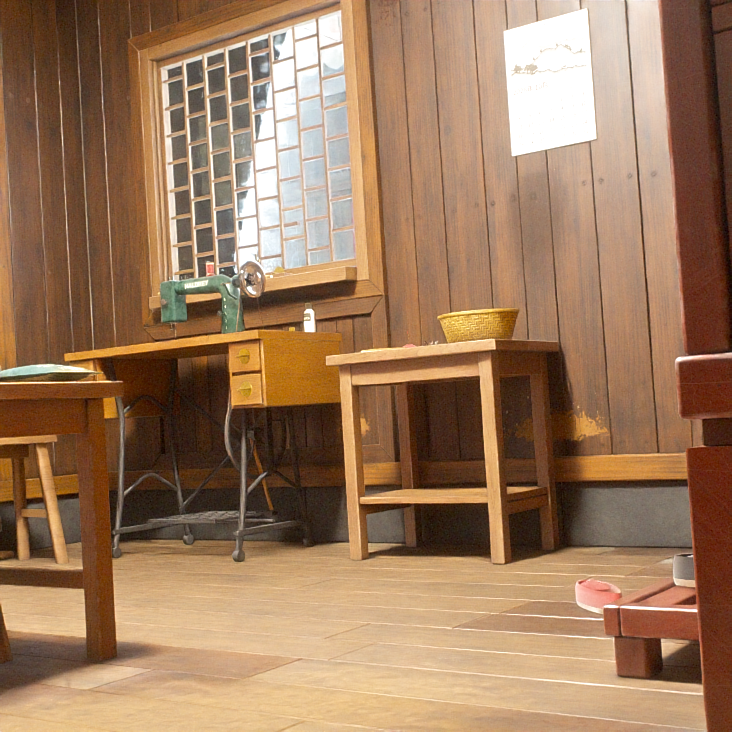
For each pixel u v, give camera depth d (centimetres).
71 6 499.6
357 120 410.1
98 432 229.9
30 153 475.2
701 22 122.8
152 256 470.9
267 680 200.8
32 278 471.2
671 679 183.4
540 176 370.2
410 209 399.5
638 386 350.9
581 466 359.5
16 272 464.8
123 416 418.5
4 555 429.3
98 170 493.1
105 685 204.5
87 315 493.9
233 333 373.0
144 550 431.7
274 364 372.4
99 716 182.4
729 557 120.3
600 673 190.4
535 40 370.3
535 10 371.1
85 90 497.9
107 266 489.9
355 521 361.0
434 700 180.0
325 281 409.9
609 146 356.3
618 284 354.6
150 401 434.8
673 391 344.5
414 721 167.8
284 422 409.3
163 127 473.0
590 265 360.1
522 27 373.0
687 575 200.3
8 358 458.4
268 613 271.1
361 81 408.8
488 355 333.0
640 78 350.4
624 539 353.7
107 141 489.8
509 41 375.8
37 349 470.6
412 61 398.9
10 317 460.7
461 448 387.5
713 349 122.1
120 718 180.3
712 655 121.3
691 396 122.6
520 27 373.5
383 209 406.2
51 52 488.4
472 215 384.9
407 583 305.9
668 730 155.3
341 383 364.2
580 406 362.1
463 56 386.8
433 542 394.0
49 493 405.6
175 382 446.6
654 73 347.8
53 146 485.4
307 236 430.7
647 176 349.1
